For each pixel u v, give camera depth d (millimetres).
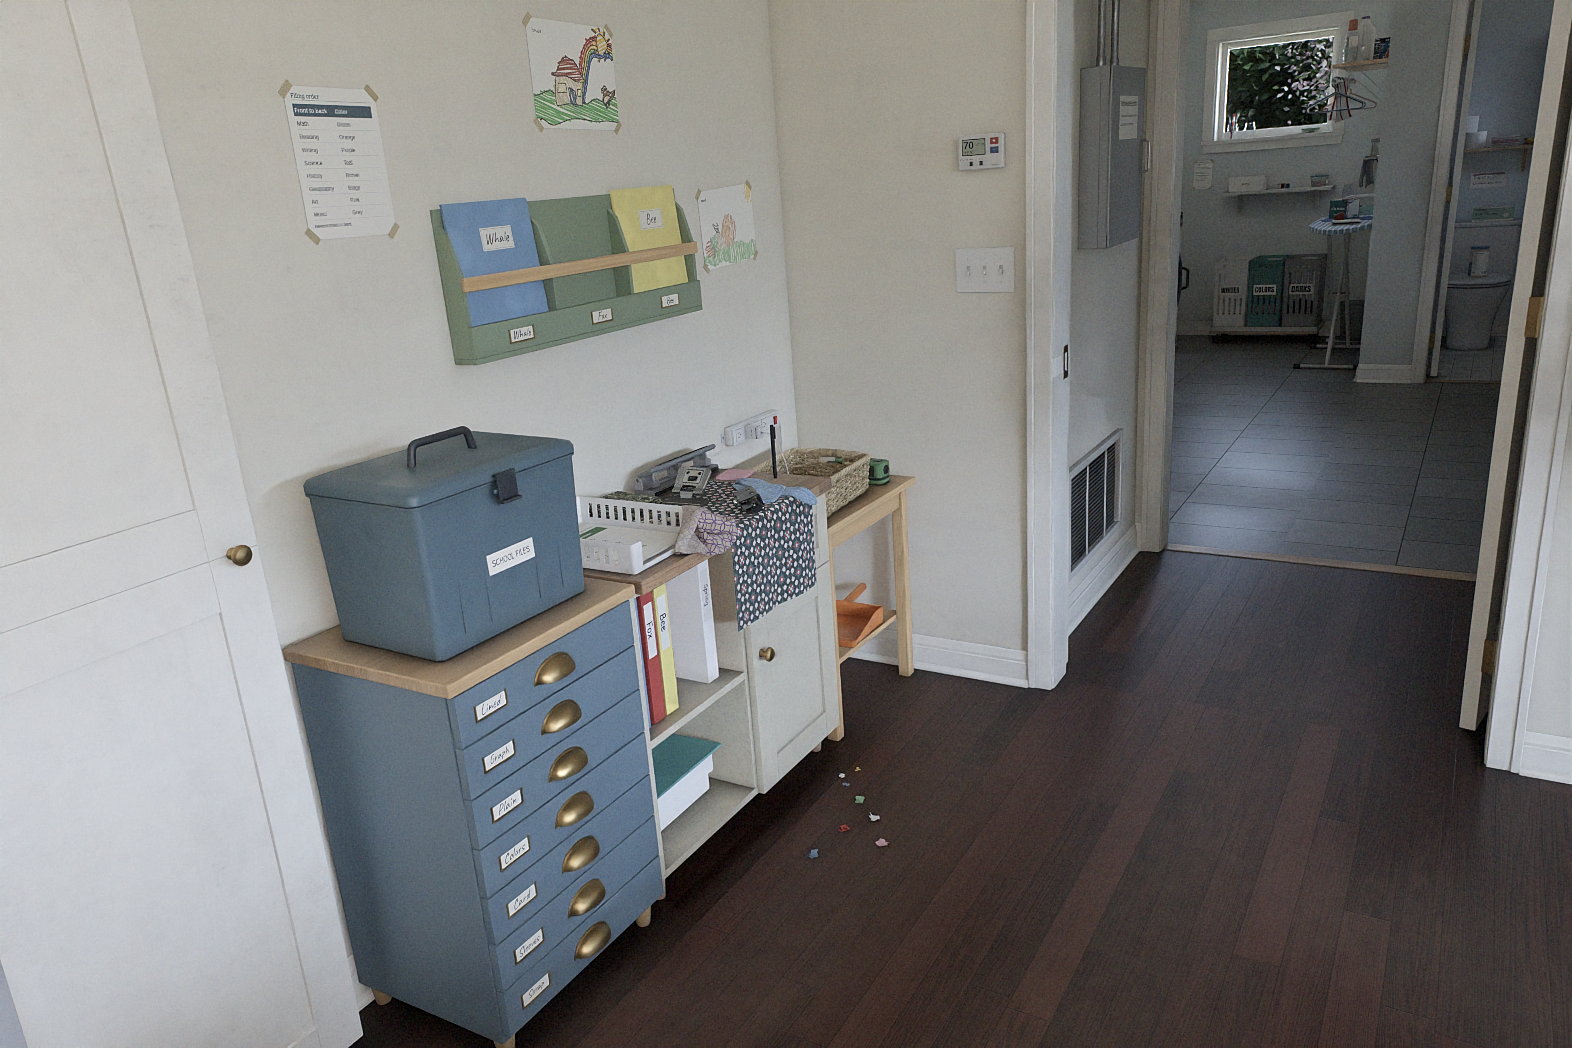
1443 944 2213
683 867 2614
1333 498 4839
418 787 1955
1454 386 6633
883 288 3234
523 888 2027
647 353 2850
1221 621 3711
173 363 1718
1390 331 6786
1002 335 3096
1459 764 2810
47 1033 1671
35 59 1535
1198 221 8733
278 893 1976
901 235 3159
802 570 2734
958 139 3000
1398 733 2967
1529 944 2201
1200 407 6609
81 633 1643
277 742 1934
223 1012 1910
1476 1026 2015
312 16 1976
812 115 3189
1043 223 2937
